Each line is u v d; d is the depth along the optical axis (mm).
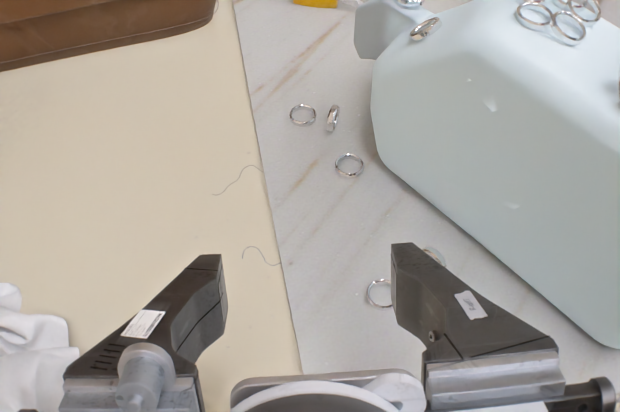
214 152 469
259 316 388
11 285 387
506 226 376
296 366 368
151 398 168
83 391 182
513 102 319
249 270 408
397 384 159
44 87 512
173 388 182
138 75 521
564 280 359
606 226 311
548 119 306
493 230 388
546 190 333
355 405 151
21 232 422
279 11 570
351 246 416
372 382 162
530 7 328
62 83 515
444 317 212
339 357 368
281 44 540
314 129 479
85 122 487
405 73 374
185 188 448
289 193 442
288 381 163
